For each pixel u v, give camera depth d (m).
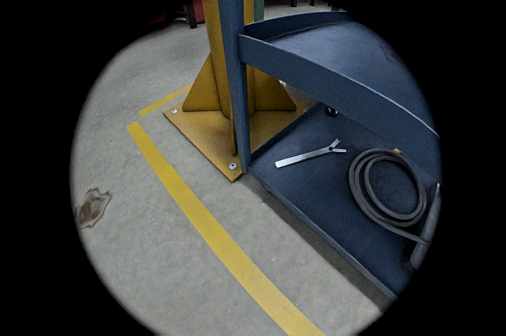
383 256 0.380
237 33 0.202
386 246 0.392
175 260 0.506
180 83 1.029
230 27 0.190
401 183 0.487
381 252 0.386
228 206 0.601
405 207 0.446
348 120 0.633
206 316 0.428
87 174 0.674
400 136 0.138
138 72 1.157
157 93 0.980
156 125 0.825
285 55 0.175
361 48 0.270
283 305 0.444
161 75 1.102
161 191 0.632
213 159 0.685
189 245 0.532
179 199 0.615
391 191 0.473
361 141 0.576
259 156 0.542
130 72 1.173
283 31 0.280
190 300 0.449
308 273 0.488
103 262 0.487
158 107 0.904
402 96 0.190
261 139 0.741
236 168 0.662
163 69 1.151
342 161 0.531
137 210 0.591
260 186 0.642
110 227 0.554
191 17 1.566
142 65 1.222
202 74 0.673
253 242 0.538
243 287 0.470
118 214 0.581
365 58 0.245
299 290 0.464
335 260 0.505
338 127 0.611
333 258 0.509
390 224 0.412
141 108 0.906
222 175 0.669
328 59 0.233
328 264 0.500
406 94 0.194
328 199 0.463
